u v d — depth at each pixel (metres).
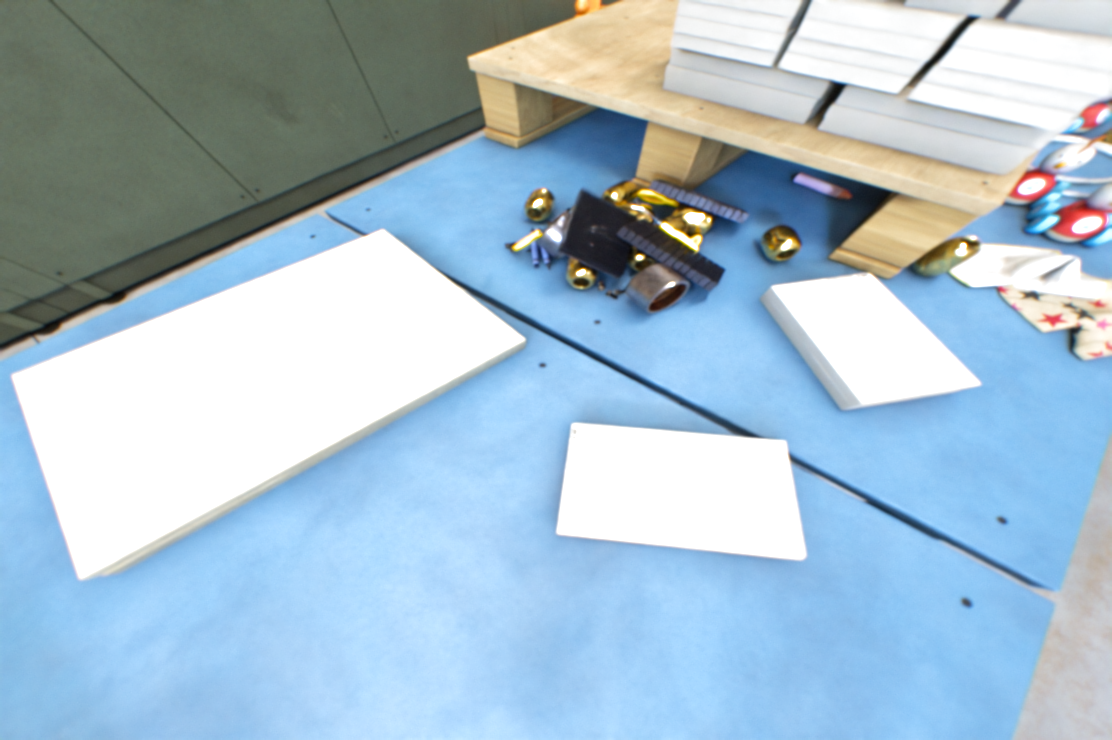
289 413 0.369
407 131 1.451
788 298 0.429
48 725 0.267
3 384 0.421
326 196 1.422
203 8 0.894
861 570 0.309
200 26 0.910
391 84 1.294
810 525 0.328
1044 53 0.289
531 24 1.493
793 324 0.420
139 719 0.268
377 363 0.399
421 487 0.351
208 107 1.019
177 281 0.502
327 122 1.241
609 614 0.296
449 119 1.538
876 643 0.283
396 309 0.438
